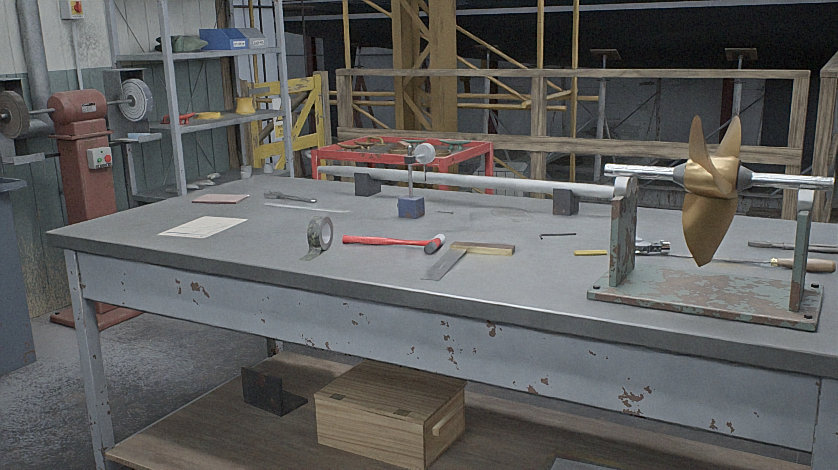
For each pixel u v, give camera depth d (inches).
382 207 91.92
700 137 53.65
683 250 71.63
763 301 56.35
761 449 101.01
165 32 155.98
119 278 82.59
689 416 55.49
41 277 156.20
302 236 80.20
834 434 50.66
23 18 144.74
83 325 87.05
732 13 510.20
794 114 182.26
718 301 56.60
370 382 92.70
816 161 183.76
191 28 183.97
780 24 504.75
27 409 117.54
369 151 148.07
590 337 57.79
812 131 603.01
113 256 80.67
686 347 53.29
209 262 73.86
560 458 86.50
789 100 607.53
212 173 187.78
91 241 81.67
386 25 647.84
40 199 154.26
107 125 161.29
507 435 92.32
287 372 110.89
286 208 92.83
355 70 237.59
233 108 198.95
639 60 586.58
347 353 69.64
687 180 57.12
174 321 151.42
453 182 92.43
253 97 206.61
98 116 147.03
